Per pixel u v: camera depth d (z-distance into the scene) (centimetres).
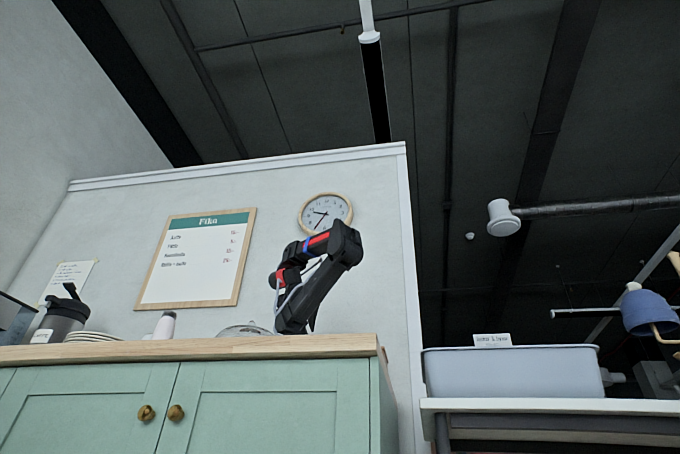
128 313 181.1
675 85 320.8
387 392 103.0
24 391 100.9
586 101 334.7
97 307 186.6
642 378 693.6
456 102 340.7
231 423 87.0
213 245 193.7
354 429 80.9
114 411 93.9
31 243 218.9
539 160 352.2
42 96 233.5
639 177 402.1
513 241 451.4
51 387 100.1
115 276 196.1
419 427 130.4
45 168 231.0
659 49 298.2
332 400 85.9
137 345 97.9
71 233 221.5
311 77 327.6
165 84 338.8
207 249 192.9
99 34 282.2
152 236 207.9
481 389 93.8
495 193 429.9
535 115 320.0
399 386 139.7
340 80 328.7
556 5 275.6
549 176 406.1
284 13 287.2
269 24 294.0
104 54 285.0
